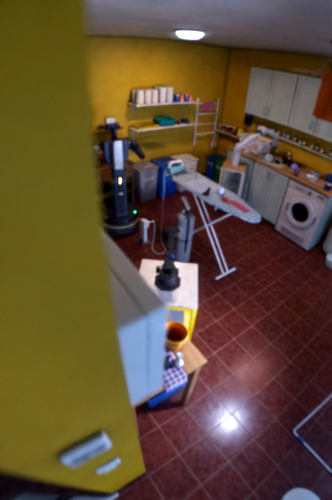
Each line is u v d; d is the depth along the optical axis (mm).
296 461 1496
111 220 3312
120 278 388
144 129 3551
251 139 3348
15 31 93
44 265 178
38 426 302
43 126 127
